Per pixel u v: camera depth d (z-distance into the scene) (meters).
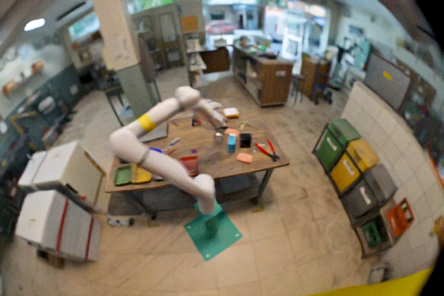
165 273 1.211
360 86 1.057
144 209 1.376
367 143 1.090
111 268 1.239
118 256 1.341
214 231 1.256
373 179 0.844
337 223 1.192
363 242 0.849
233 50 3.421
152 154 0.529
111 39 1.514
